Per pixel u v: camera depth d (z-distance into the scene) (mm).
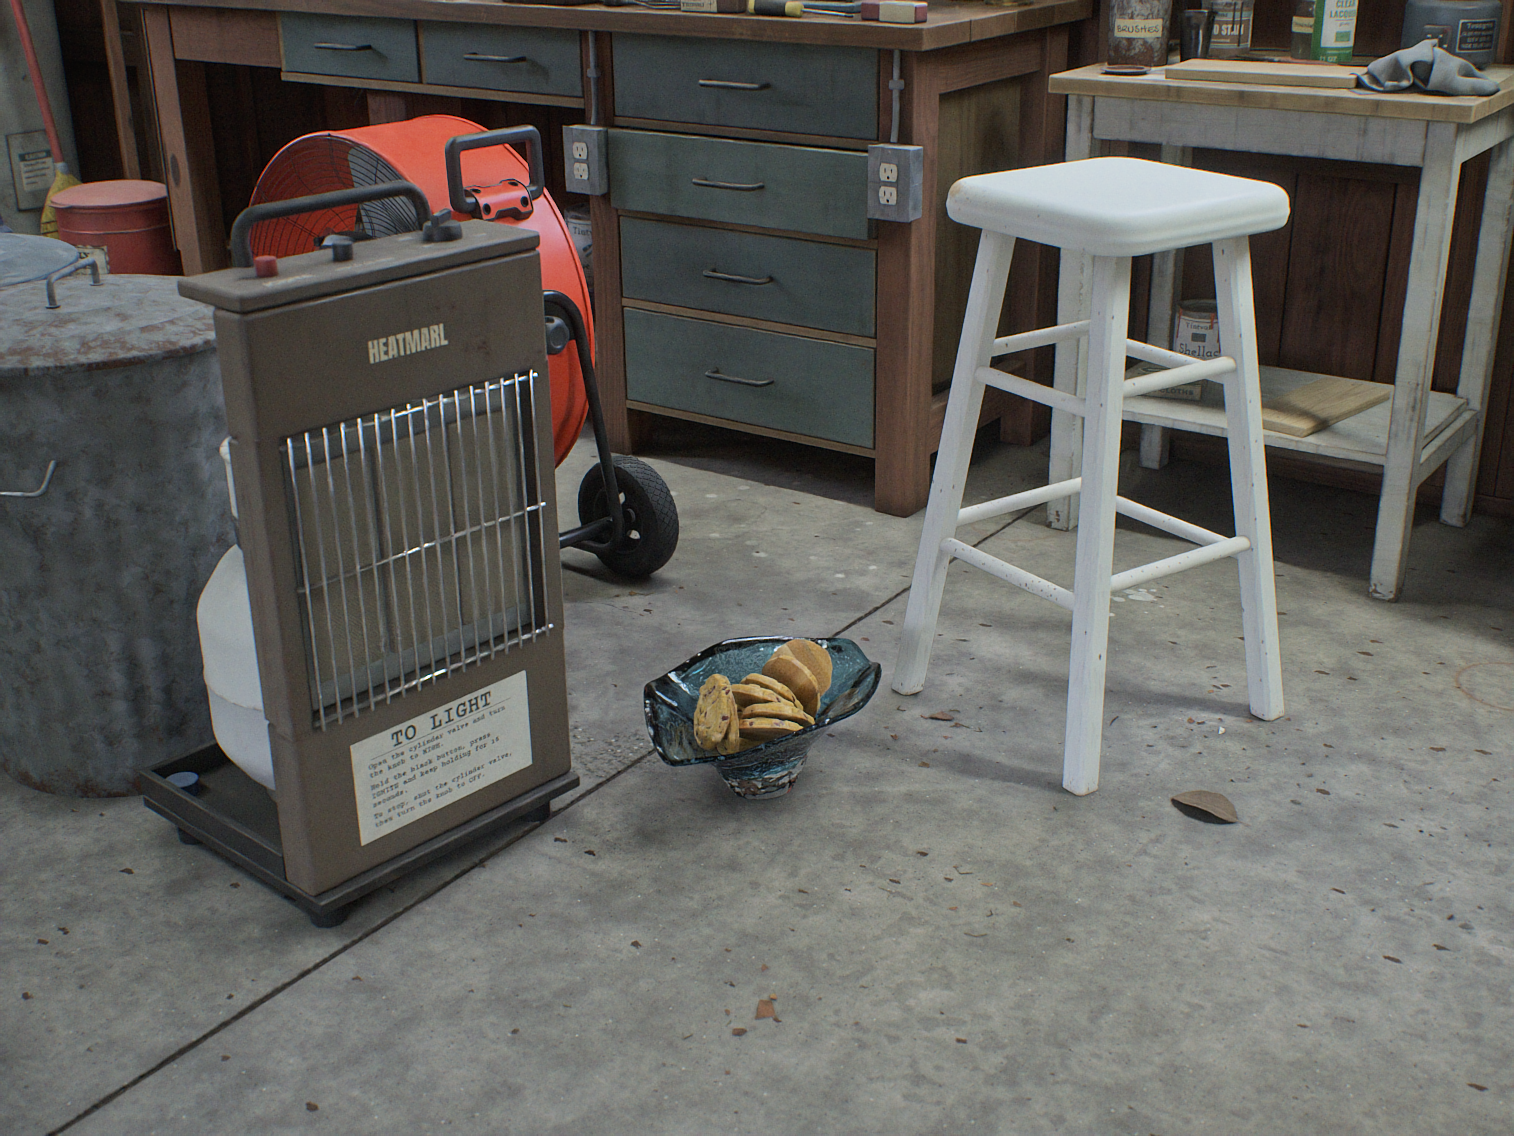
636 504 2980
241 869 2214
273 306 1812
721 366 3446
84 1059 1873
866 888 2156
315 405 1871
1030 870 2189
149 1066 1861
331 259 1917
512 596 2171
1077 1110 1778
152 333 2211
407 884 2177
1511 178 2993
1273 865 2192
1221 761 2437
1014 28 3173
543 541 2157
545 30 3430
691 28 3182
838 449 3351
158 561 2281
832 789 2380
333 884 2053
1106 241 2137
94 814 2343
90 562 2246
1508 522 3254
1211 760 2440
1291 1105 1781
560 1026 1914
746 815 2320
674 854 2233
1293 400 3095
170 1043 1896
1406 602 2926
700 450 3691
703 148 3274
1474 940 2040
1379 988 1958
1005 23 3137
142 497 2237
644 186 3381
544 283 2793
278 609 1902
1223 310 2348
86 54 5268
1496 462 3247
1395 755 2447
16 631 2290
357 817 2055
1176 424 3072
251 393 1812
